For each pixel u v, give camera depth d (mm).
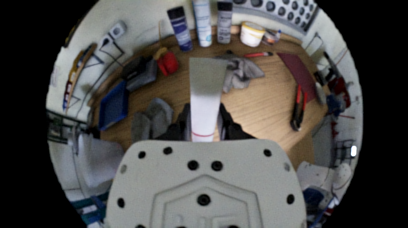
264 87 292
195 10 180
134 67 239
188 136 94
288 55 323
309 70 295
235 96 294
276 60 320
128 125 309
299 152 320
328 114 460
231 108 286
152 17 202
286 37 342
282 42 361
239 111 281
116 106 341
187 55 358
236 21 317
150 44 349
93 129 300
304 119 244
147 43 334
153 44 338
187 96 309
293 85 283
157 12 187
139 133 284
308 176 192
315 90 244
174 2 164
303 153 312
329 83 331
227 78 271
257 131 262
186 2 180
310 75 281
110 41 162
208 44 356
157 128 273
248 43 341
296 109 242
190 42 327
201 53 353
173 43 381
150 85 339
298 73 290
